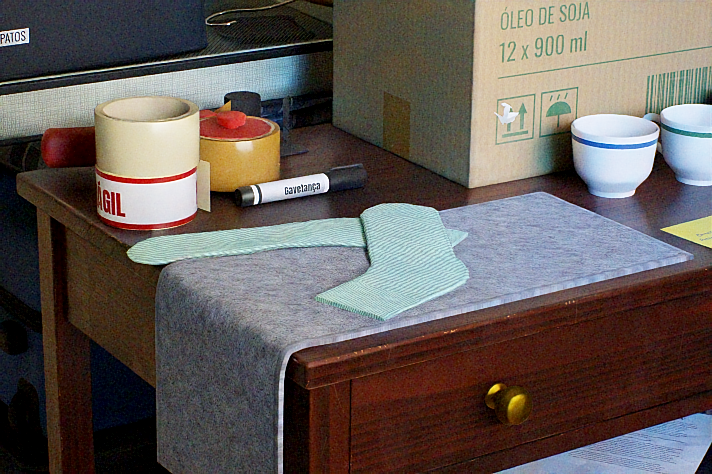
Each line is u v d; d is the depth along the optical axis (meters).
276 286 1.427
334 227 1.553
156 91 1.905
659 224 1.595
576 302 1.421
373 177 1.715
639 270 1.480
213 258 1.485
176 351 1.452
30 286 1.911
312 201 1.644
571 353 1.462
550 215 1.602
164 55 2.058
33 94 1.829
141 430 2.014
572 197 1.665
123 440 1.992
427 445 1.405
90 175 1.710
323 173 1.666
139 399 2.002
